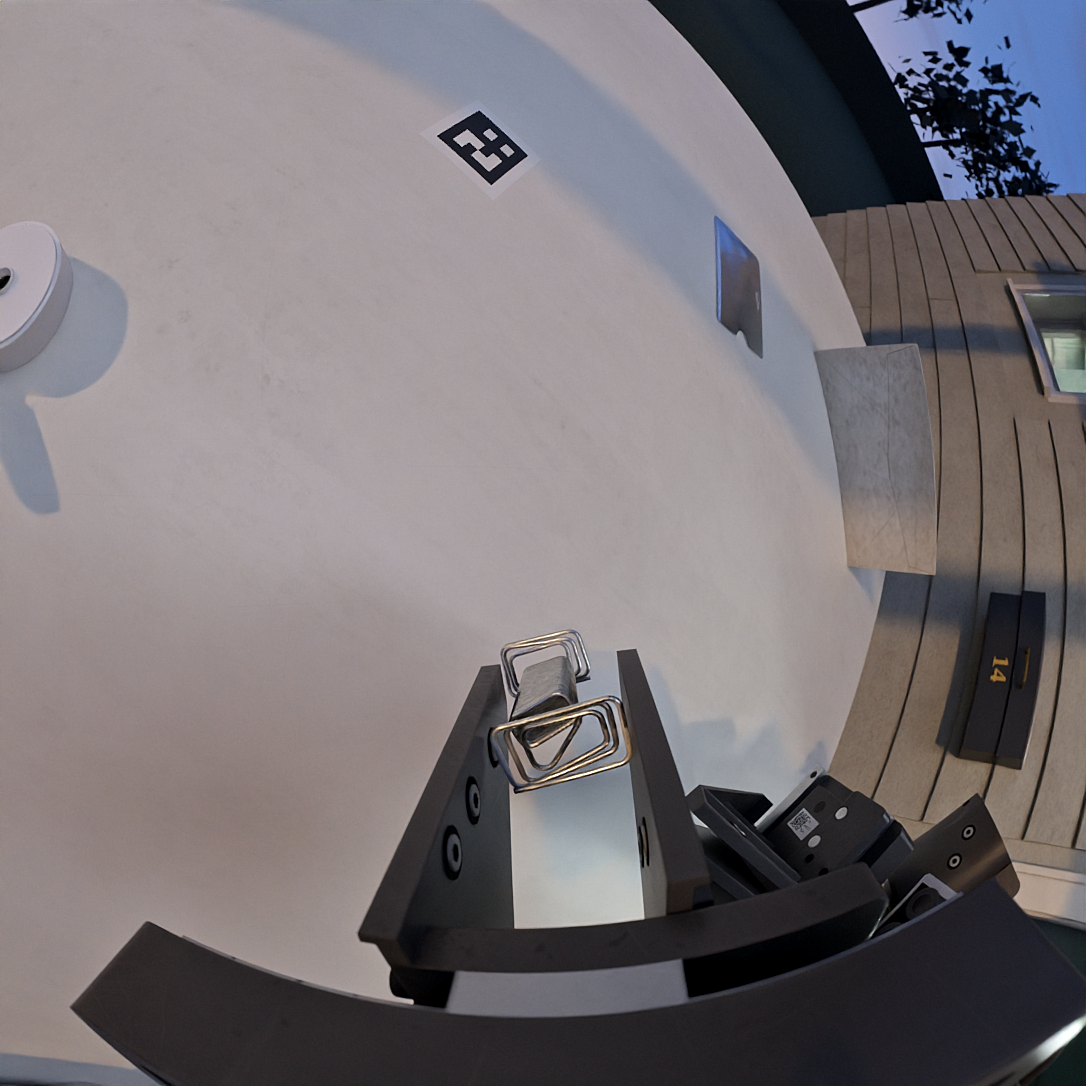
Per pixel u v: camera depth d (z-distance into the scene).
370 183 0.138
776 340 0.326
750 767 0.345
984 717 0.497
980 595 0.662
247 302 0.120
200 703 0.120
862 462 0.394
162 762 0.110
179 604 0.116
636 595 0.235
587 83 0.197
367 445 0.151
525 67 0.170
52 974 0.056
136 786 0.103
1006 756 0.425
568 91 0.189
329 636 0.147
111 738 0.099
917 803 0.567
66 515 0.091
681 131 0.253
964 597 0.696
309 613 0.142
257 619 0.132
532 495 0.193
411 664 0.165
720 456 0.275
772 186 0.347
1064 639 0.470
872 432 0.372
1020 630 0.505
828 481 0.403
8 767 0.070
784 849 0.158
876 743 0.692
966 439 0.830
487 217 0.169
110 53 0.053
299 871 0.137
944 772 0.555
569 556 0.206
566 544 0.205
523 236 0.180
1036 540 0.597
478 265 0.169
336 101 0.120
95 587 0.098
